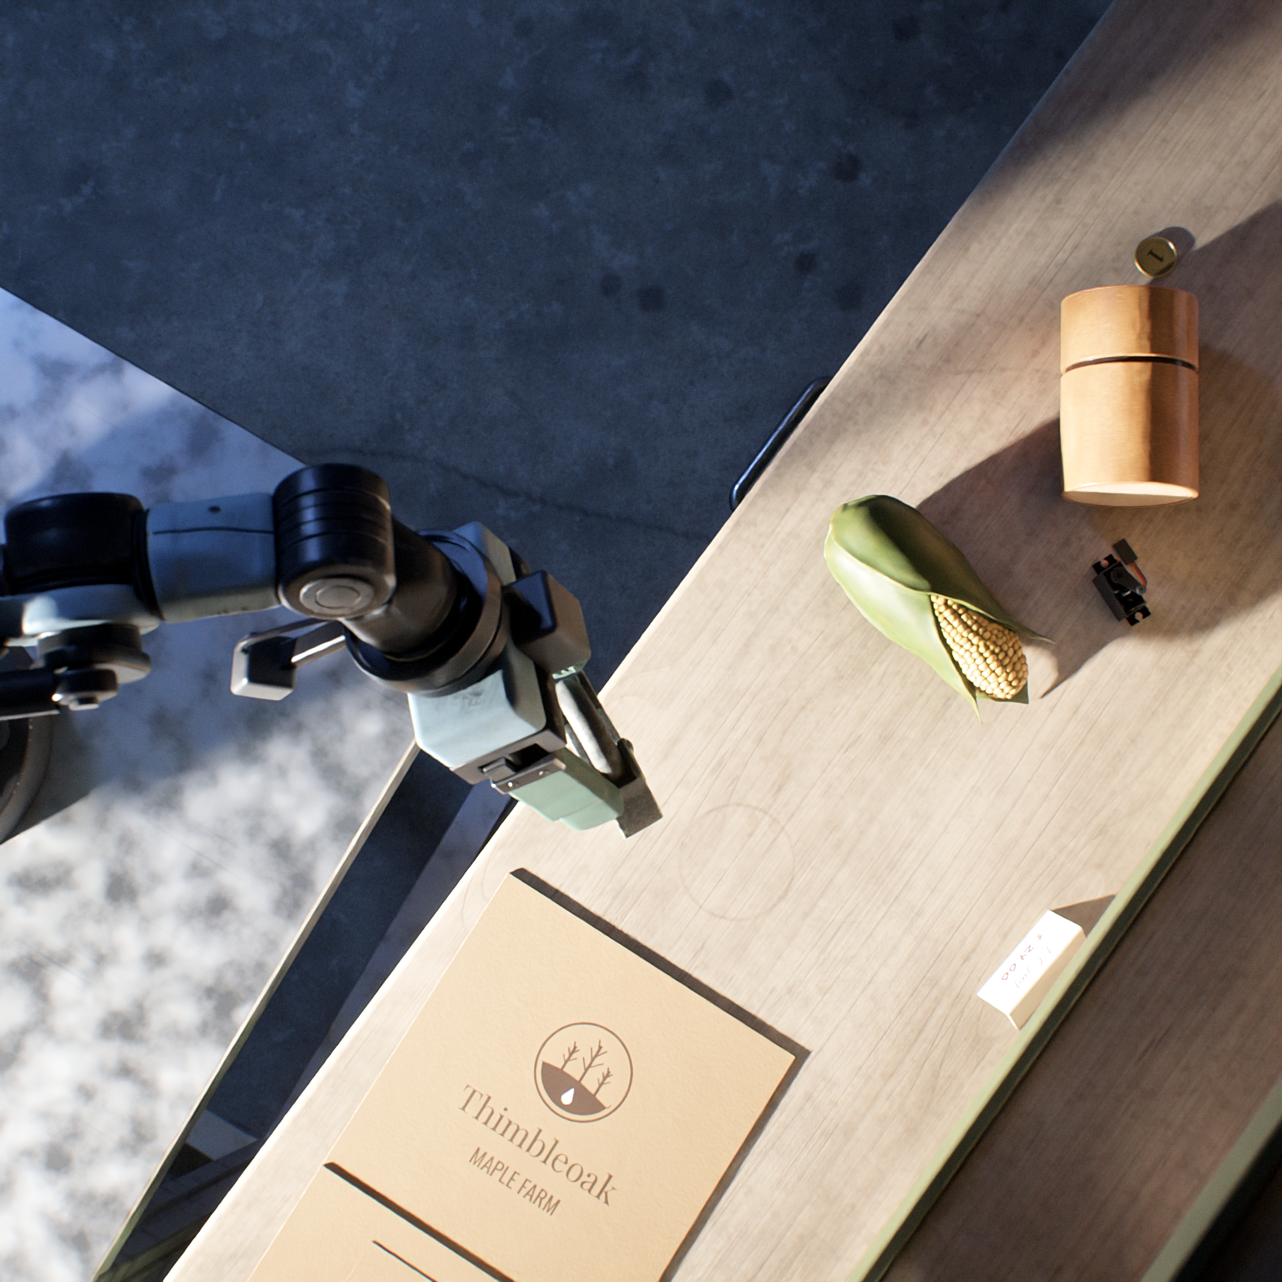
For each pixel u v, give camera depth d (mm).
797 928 1347
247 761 1361
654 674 1367
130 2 2367
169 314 2323
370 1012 1342
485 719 994
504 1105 1332
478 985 1341
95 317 2323
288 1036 2228
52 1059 1338
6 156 2346
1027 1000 1312
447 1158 1328
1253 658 1367
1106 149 1408
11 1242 1325
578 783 1055
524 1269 1320
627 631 2278
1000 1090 1043
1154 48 1417
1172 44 1417
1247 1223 768
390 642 972
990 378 1390
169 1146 1332
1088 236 1401
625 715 1364
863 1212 1325
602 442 2303
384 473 2300
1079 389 1328
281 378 2314
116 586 919
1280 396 1387
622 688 1366
